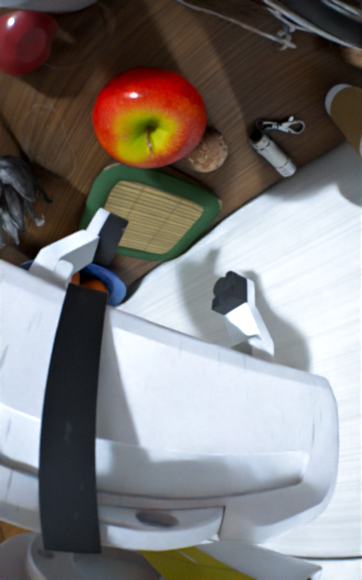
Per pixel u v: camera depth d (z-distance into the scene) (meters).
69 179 0.215
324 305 0.201
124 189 0.232
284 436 0.077
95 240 0.087
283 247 0.248
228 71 0.132
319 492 0.065
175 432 0.060
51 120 0.149
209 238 0.339
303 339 0.210
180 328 0.342
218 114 0.171
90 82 0.127
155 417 0.060
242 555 0.062
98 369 0.054
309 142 0.196
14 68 0.077
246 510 0.053
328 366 0.185
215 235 0.331
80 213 0.257
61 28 0.075
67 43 0.089
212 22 0.090
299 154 0.212
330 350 0.187
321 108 0.156
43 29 0.060
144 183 0.228
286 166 0.207
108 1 0.064
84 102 0.143
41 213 0.249
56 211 0.252
